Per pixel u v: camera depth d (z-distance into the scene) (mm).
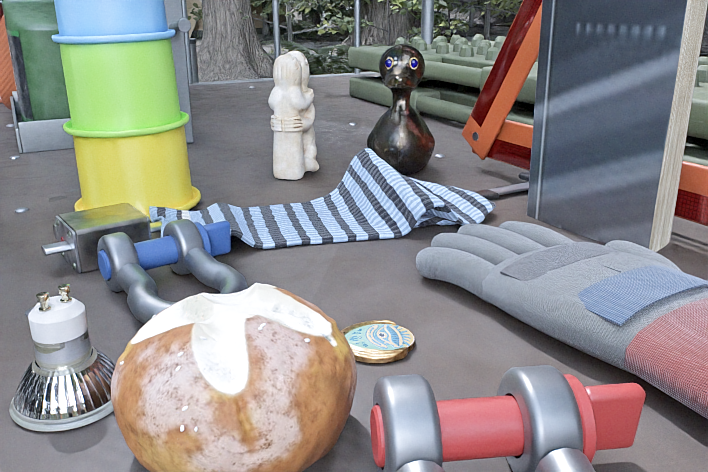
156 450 227
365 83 1097
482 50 975
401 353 329
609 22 440
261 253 466
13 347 344
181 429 221
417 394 231
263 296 264
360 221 517
